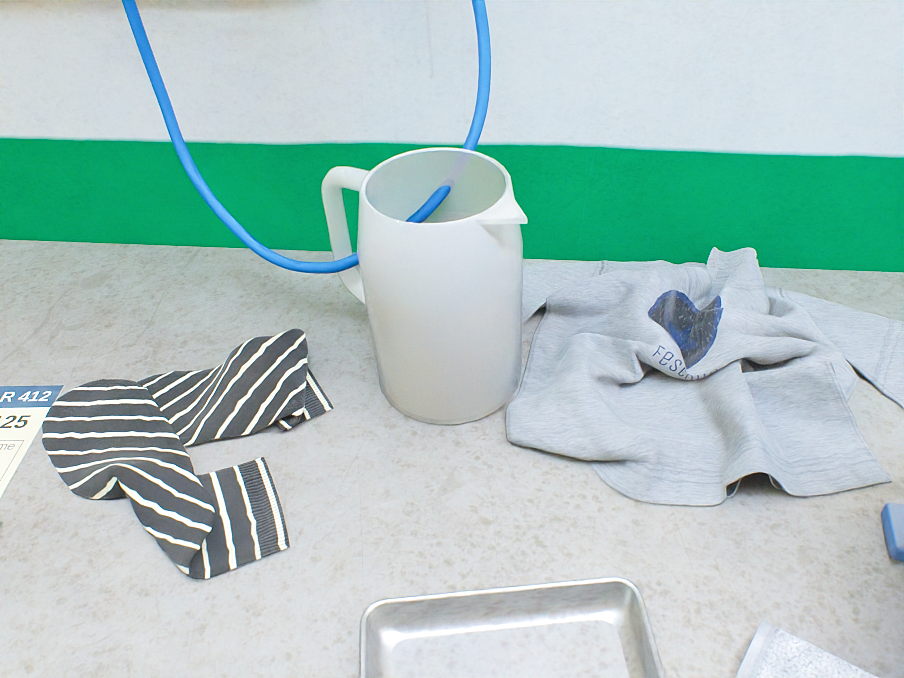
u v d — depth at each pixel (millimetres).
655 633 382
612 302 542
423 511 444
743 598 393
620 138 545
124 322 588
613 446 446
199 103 571
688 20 485
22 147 619
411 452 477
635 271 535
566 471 460
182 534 428
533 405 478
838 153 531
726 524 427
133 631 397
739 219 576
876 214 558
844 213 561
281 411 490
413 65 529
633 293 523
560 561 415
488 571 412
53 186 641
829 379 457
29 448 496
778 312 545
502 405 503
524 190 584
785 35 483
